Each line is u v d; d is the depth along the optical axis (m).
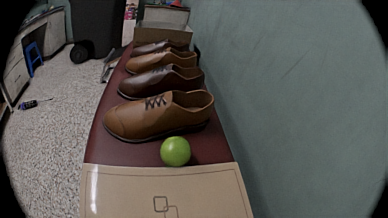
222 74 0.508
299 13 0.168
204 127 0.354
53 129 0.562
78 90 0.851
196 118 0.305
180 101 0.336
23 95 0.517
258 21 0.293
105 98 0.345
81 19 0.726
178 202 0.189
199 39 0.762
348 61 0.101
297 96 0.217
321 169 0.154
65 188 0.399
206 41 0.656
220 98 0.526
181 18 1.048
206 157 0.308
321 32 0.137
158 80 0.352
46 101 0.650
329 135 0.149
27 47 0.425
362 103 0.086
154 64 0.438
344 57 0.107
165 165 0.265
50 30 0.727
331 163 0.137
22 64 0.393
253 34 0.323
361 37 0.059
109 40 1.134
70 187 0.420
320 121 0.168
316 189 0.154
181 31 0.589
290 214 0.192
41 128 0.508
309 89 0.189
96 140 0.256
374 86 0.059
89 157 0.225
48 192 0.314
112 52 0.979
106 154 0.241
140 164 0.254
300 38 0.187
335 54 0.123
